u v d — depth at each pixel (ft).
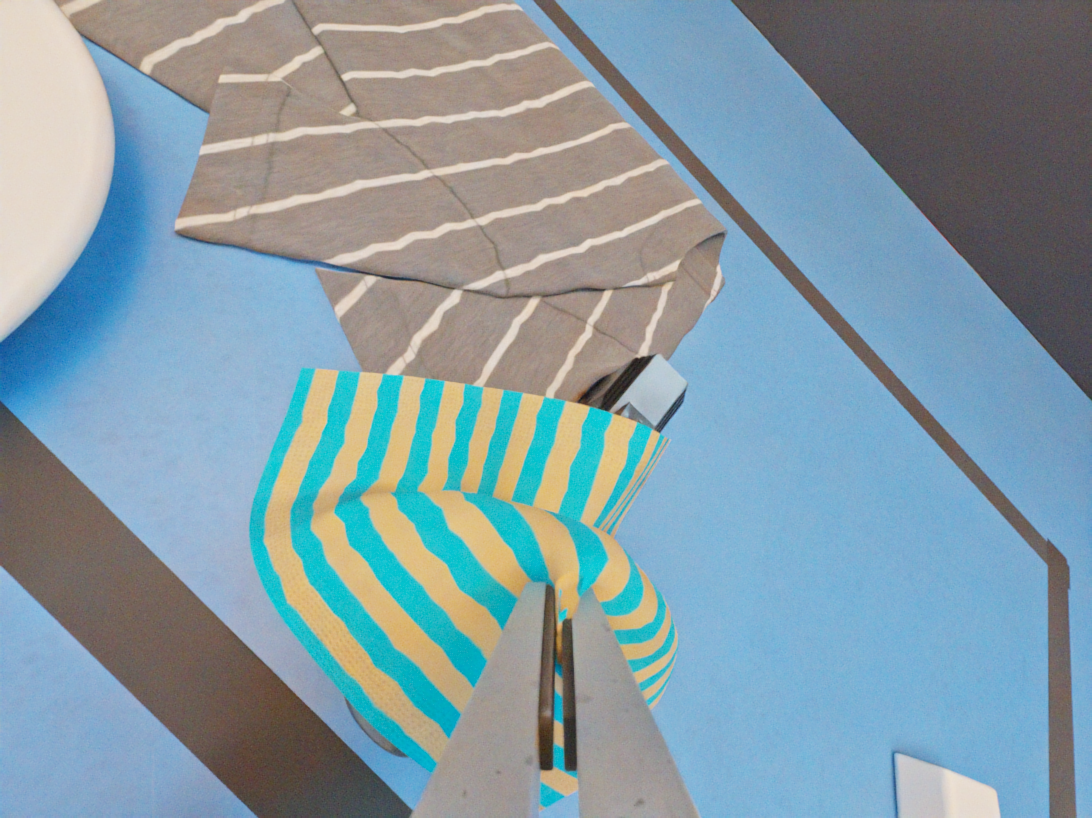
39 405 0.410
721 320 0.871
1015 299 1.536
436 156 0.677
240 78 0.585
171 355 0.467
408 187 0.634
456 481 0.490
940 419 1.085
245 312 0.513
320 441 0.492
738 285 0.937
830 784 0.605
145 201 0.511
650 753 0.168
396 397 0.522
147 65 0.560
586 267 0.719
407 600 0.344
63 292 0.448
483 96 0.764
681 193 0.860
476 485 0.472
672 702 0.555
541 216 0.725
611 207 0.799
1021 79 1.242
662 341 0.750
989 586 0.920
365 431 0.509
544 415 0.461
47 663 0.356
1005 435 1.198
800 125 1.384
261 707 0.398
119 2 0.569
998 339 1.422
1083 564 1.119
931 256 1.441
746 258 0.987
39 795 0.331
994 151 1.356
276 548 0.401
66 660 0.360
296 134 0.590
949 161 1.431
